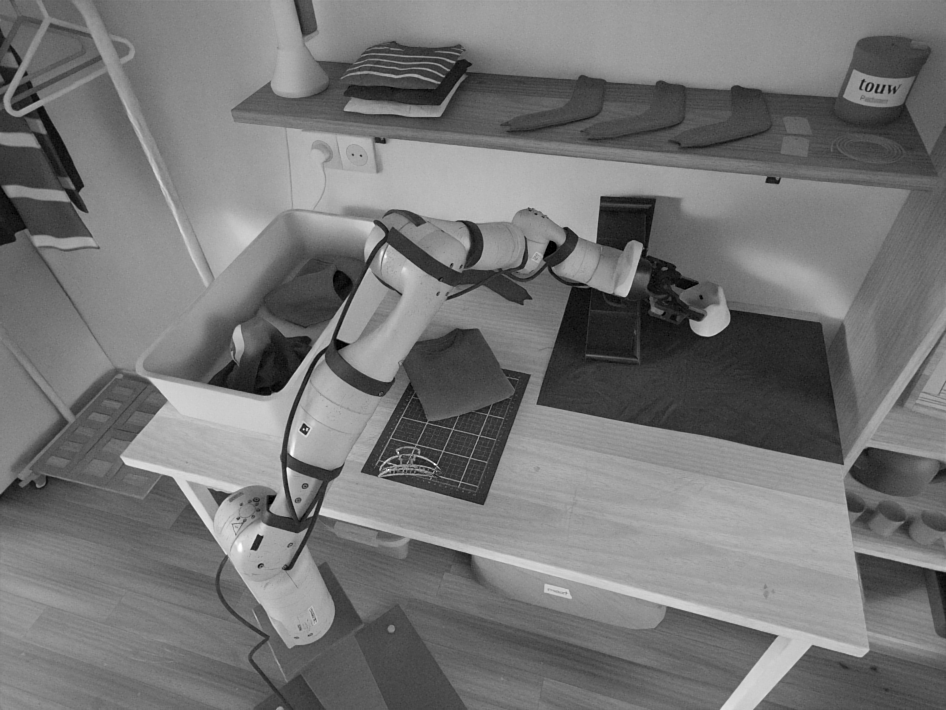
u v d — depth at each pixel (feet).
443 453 3.447
